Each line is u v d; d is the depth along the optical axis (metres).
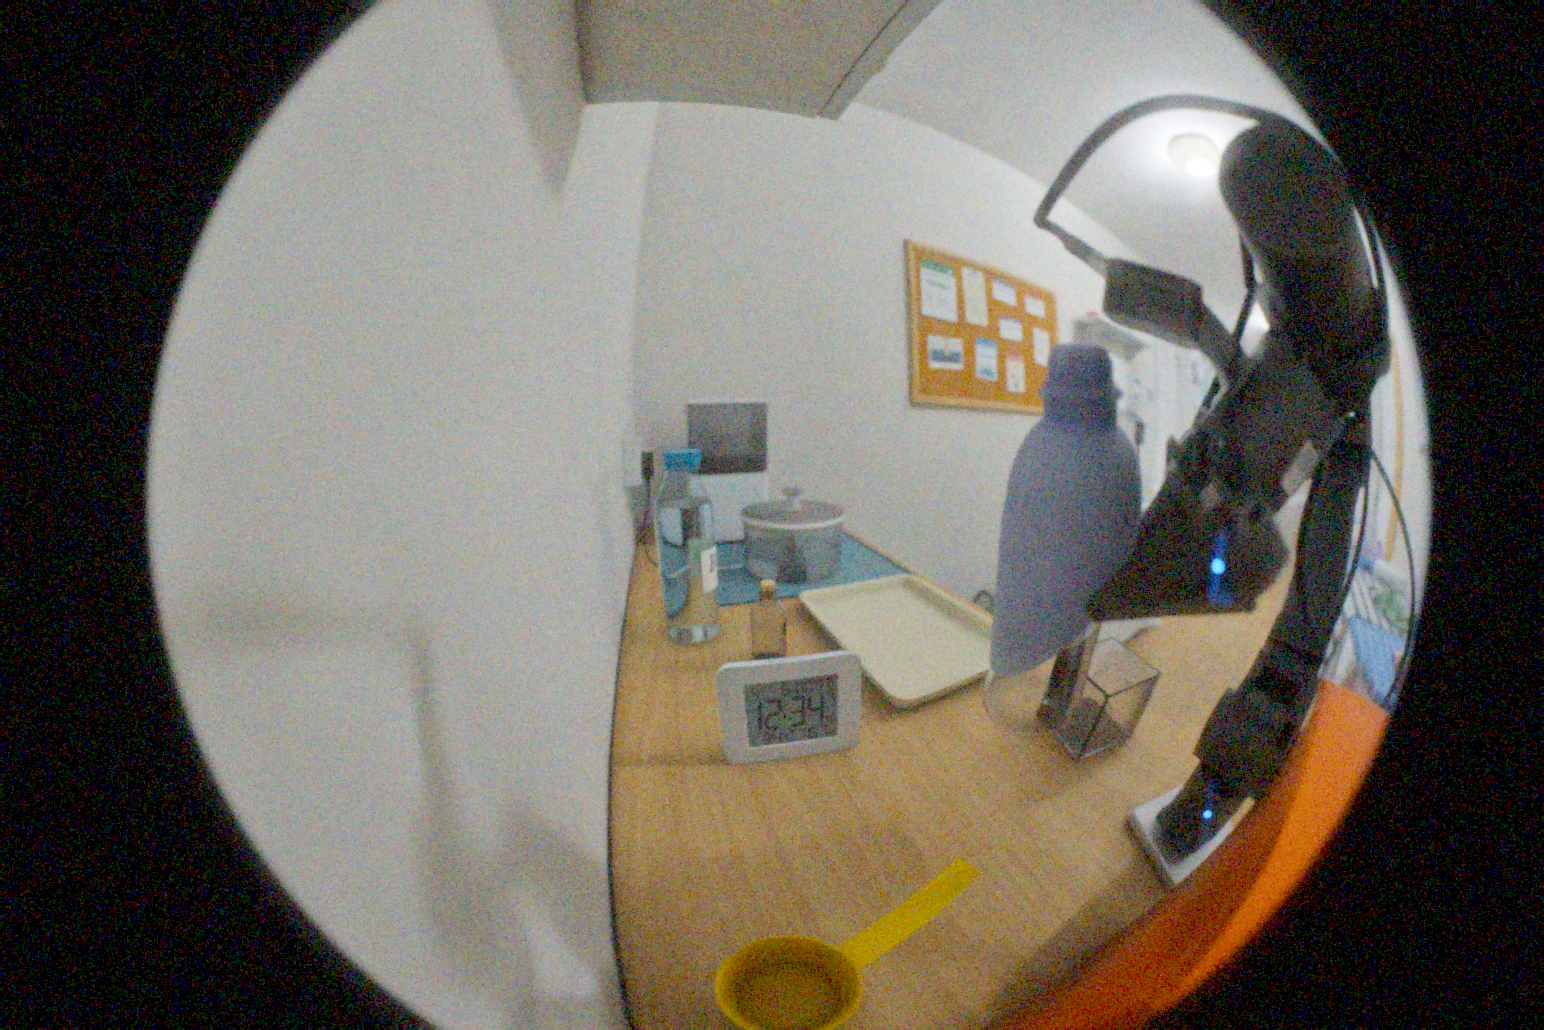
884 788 0.251
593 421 0.410
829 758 0.289
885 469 1.244
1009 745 0.275
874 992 0.083
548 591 0.214
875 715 0.342
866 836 0.206
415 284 0.071
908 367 1.208
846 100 0.211
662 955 0.106
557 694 0.193
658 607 0.568
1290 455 0.060
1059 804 0.195
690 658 0.441
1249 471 0.077
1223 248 0.995
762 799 0.245
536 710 0.155
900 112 1.000
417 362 0.081
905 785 0.251
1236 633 1.296
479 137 0.074
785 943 0.105
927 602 0.573
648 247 0.914
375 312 0.055
